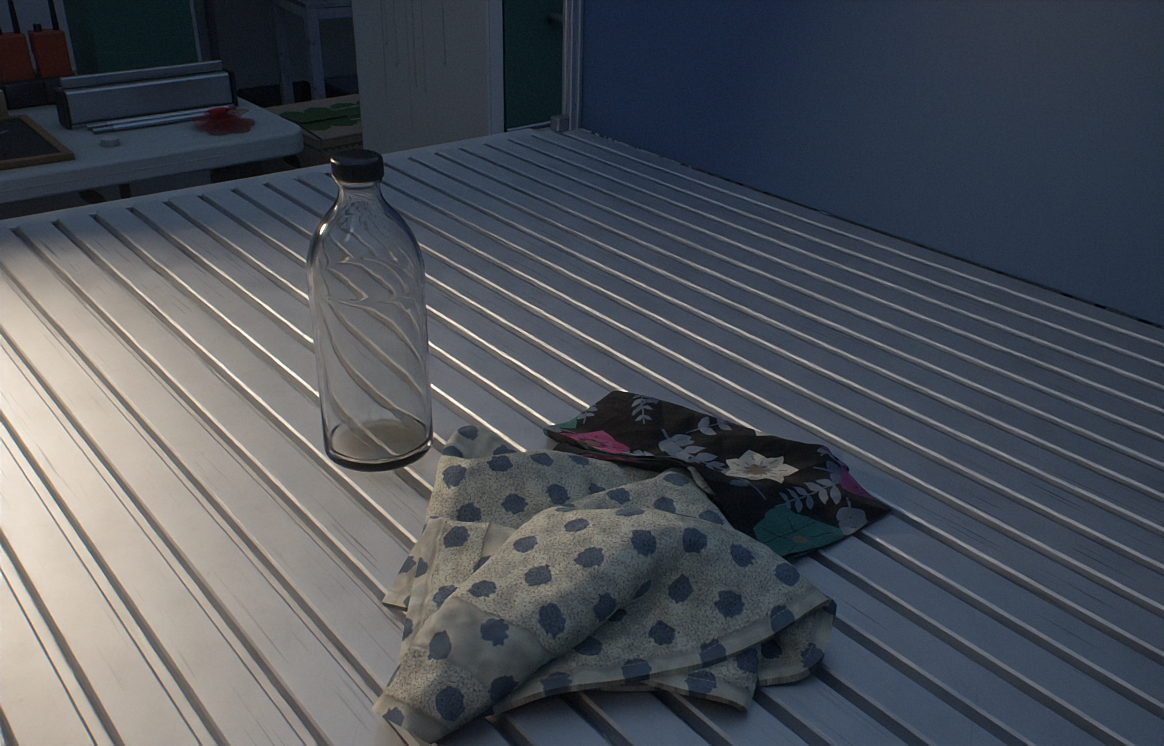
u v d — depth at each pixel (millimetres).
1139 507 702
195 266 1024
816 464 710
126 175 1888
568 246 1094
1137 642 591
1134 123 920
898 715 537
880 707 543
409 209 1181
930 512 691
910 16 1054
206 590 616
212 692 541
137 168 1896
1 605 596
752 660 546
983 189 1043
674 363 868
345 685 546
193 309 939
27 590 626
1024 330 936
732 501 656
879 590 624
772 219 1177
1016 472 736
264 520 669
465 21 1659
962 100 1036
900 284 1021
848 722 532
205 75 2145
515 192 1241
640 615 564
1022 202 1016
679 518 573
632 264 1054
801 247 1103
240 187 1231
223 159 1985
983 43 1004
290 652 567
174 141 1974
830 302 987
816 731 528
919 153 1087
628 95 1398
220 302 953
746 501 661
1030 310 973
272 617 590
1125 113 924
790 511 678
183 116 2086
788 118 1203
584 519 577
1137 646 592
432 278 1014
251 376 834
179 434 756
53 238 1078
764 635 546
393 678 515
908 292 1009
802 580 571
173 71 2122
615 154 1397
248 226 1133
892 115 1099
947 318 955
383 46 1863
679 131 1342
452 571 589
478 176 1291
